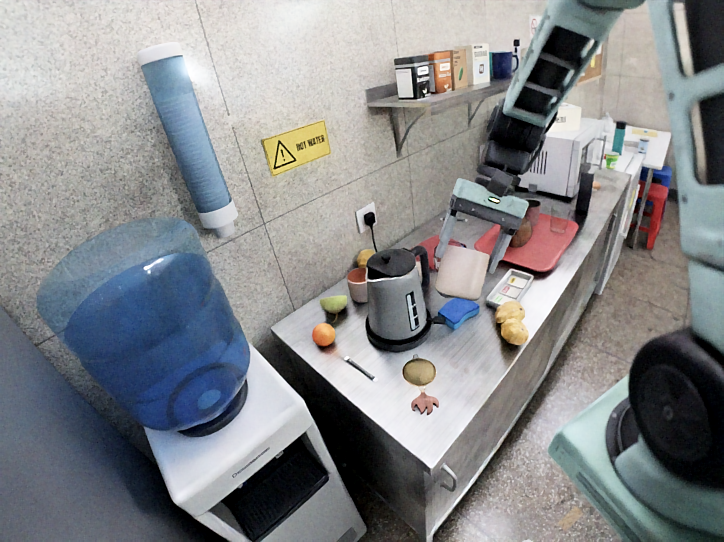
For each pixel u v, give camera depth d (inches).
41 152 19.57
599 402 12.61
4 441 13.00
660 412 8.36
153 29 21.72
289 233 36.96
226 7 24.61
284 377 43.60
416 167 48.42
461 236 48.56
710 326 7.03
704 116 6.73
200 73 25.33
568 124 51.10
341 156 38.41
